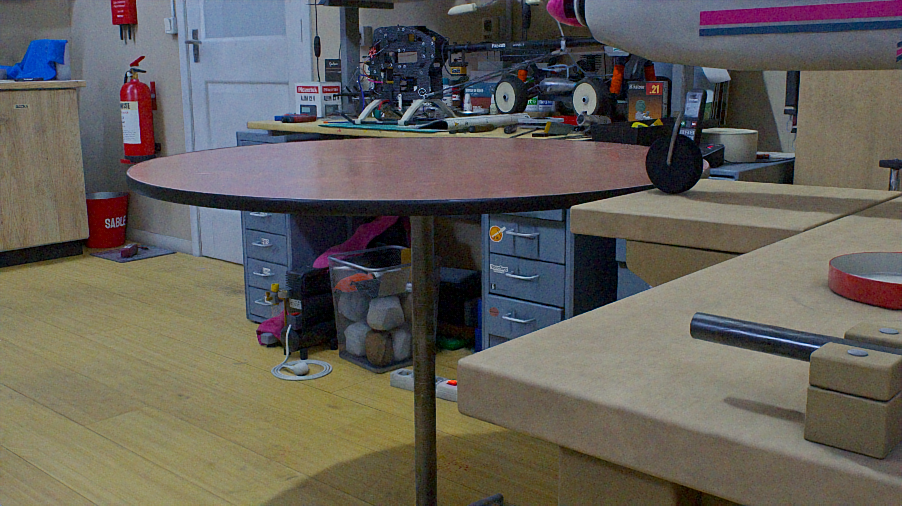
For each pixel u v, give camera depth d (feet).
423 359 5.078
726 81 8.184
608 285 7.369
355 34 10.246
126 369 9.247
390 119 9.330
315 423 7.823
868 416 0.896
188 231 14.782
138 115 14.453
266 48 12.743
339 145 5.809
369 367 9.106
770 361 1.193
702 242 2.315
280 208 3.540
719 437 0.972
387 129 7.944
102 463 7.065
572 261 6.956
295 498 6.472
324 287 9.589
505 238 7.359
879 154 6.437
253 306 10.772
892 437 0.910
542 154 5.134
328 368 9.157
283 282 10.311
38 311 11.462
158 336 10.363
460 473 6.840
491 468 6.920
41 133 13.937
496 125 8.029
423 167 4.544
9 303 11.861
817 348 0.986
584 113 7.024
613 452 1.066
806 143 6.771
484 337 7.677
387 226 10.278
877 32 2.207
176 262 14.242
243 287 12.612
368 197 3.541
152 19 14.522
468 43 7.799
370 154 5.217
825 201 2.549
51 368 9.295
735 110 8.360
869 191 2.731
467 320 9.823
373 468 6.937
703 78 8.119
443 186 3.838
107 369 9.252
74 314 11.309
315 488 6.622
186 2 13.845
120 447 7.358
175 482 6.733
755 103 8.226
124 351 9.830
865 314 1.409
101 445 7.400
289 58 12.445
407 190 3.727
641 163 4.639
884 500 0.866
